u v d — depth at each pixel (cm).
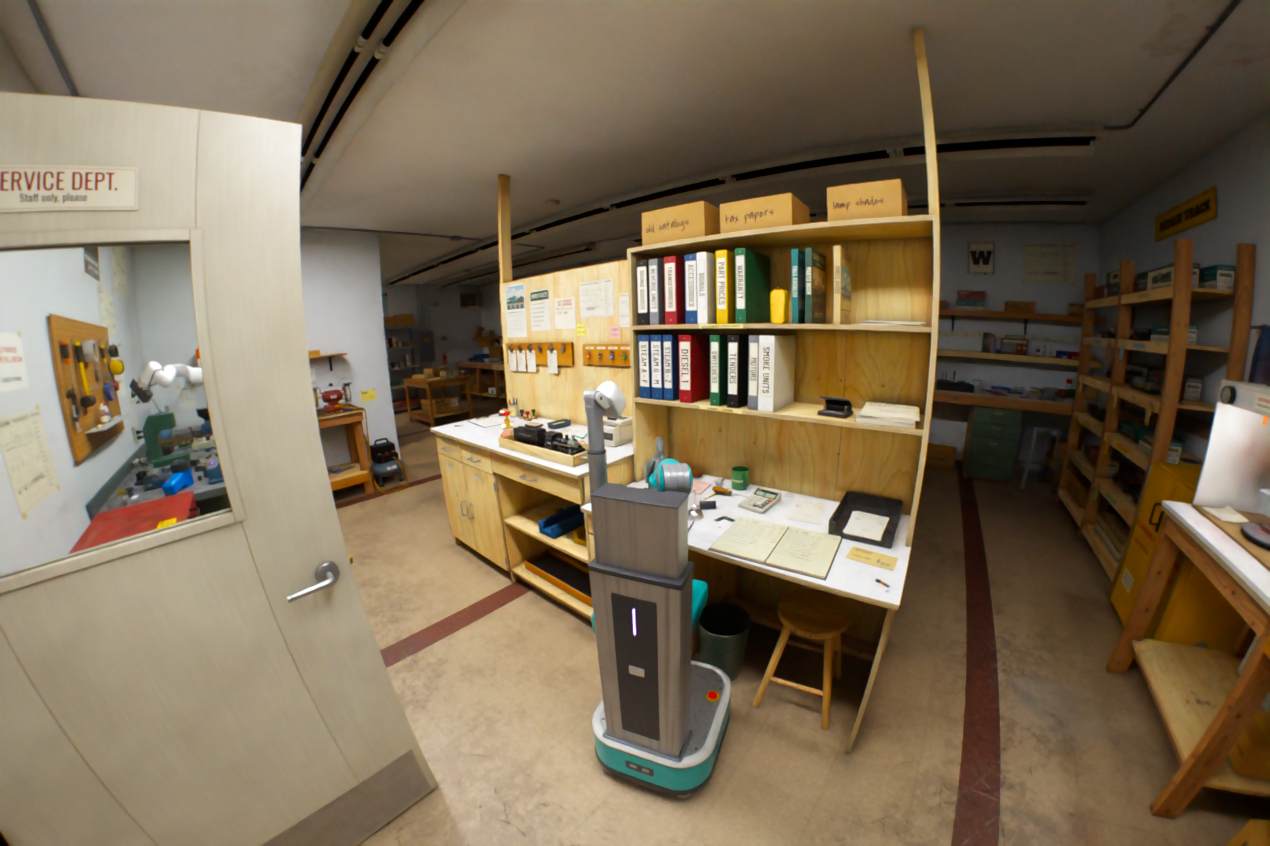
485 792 111.4
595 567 101.4
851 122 200.4
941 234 397.4
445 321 907.9
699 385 183.1
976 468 362.5
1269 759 43.3
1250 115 82.4
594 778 120.2
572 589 213.0
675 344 182.3
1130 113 121.9
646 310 184.1
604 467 111.7
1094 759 89.7
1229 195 112.6
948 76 140.1
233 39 89.0
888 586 109.7
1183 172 149.4
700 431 211.8
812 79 161.8
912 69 141.0
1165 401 143.2
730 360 163.5
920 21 109.8
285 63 111.7
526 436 212.1
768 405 157.0
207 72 98.9
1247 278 105.4
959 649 162.6
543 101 183.4
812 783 112.8
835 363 164.3
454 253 536.4
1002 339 366.2
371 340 407.5
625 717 110.6
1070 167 197.3
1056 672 133.2
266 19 86.7
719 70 160.3
